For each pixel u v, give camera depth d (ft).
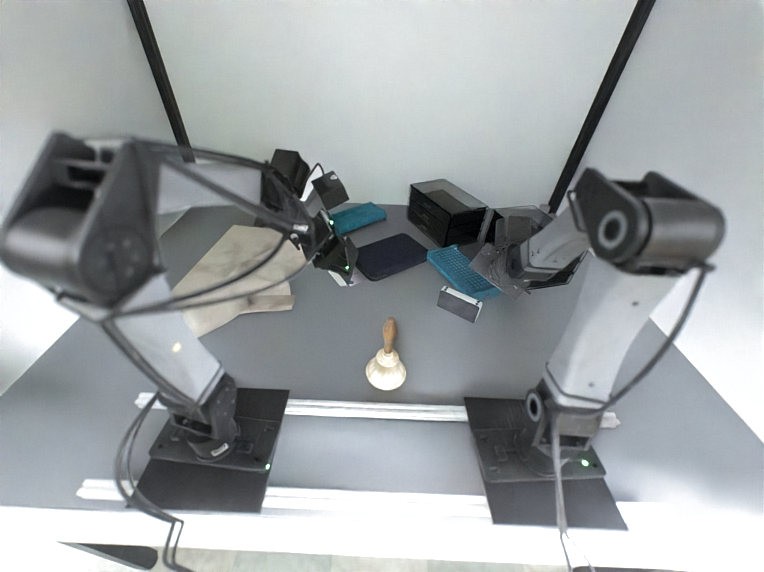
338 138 3.494
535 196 3.868
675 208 0.932
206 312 2.401
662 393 2.026
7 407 1.840
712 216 0.918
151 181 0.850
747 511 1.540
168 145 0.856
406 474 1.625
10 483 1.547
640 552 1.417
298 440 1.741
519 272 1.767
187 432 1.470
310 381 2.024
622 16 2.756
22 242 0.731
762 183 1.853
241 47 2.983
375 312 2.516
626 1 2.692
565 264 1.600
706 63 2.195
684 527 1.484
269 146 3.573
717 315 2.063
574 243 1.375
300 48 2.974
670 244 0.930
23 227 0.741
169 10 2.822
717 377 2.048
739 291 1.946
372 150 3.568
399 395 1.966
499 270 2.081
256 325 2.377
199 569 3.122
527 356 2.223
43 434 1.729
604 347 1.199
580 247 1.406
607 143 3.094
